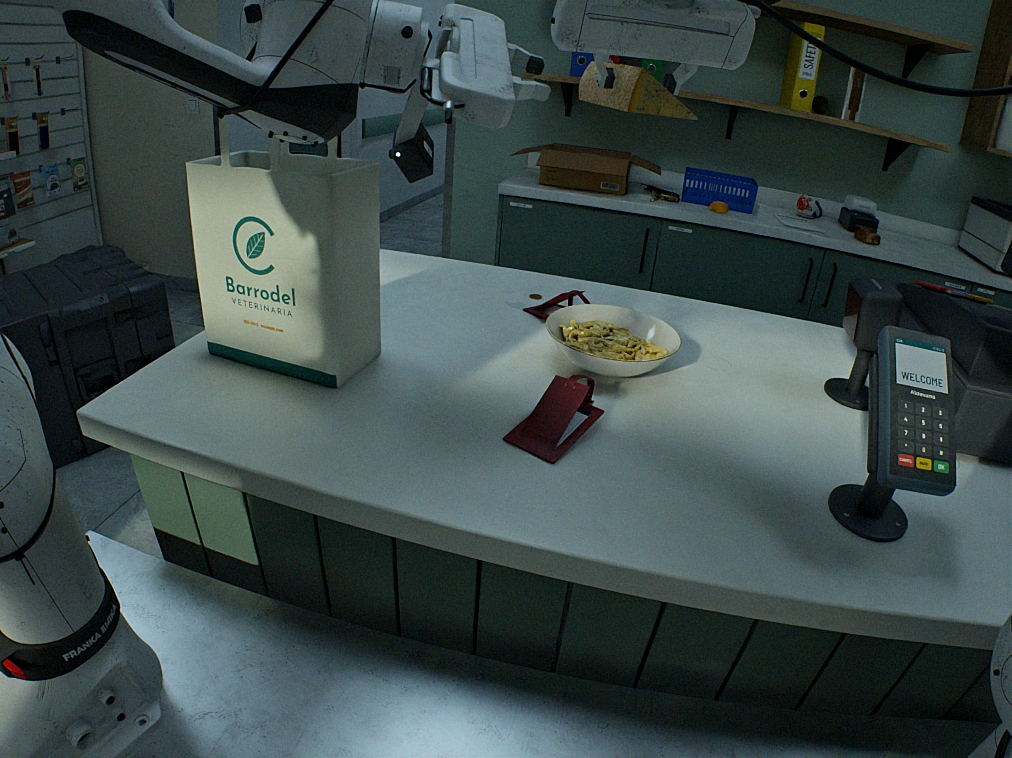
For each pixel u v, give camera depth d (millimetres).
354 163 741
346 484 594
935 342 552
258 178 660
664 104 605
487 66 574
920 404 526
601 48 549
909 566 533
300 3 435
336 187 651
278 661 592
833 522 593
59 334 1712
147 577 662
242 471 602
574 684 606
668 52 552
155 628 599
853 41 2028
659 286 2214
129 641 501
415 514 565
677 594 526
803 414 796
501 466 644
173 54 372
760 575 522
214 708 526
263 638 615
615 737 550
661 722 567
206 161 720
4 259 2678
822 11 1791
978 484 664
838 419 791
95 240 3329
